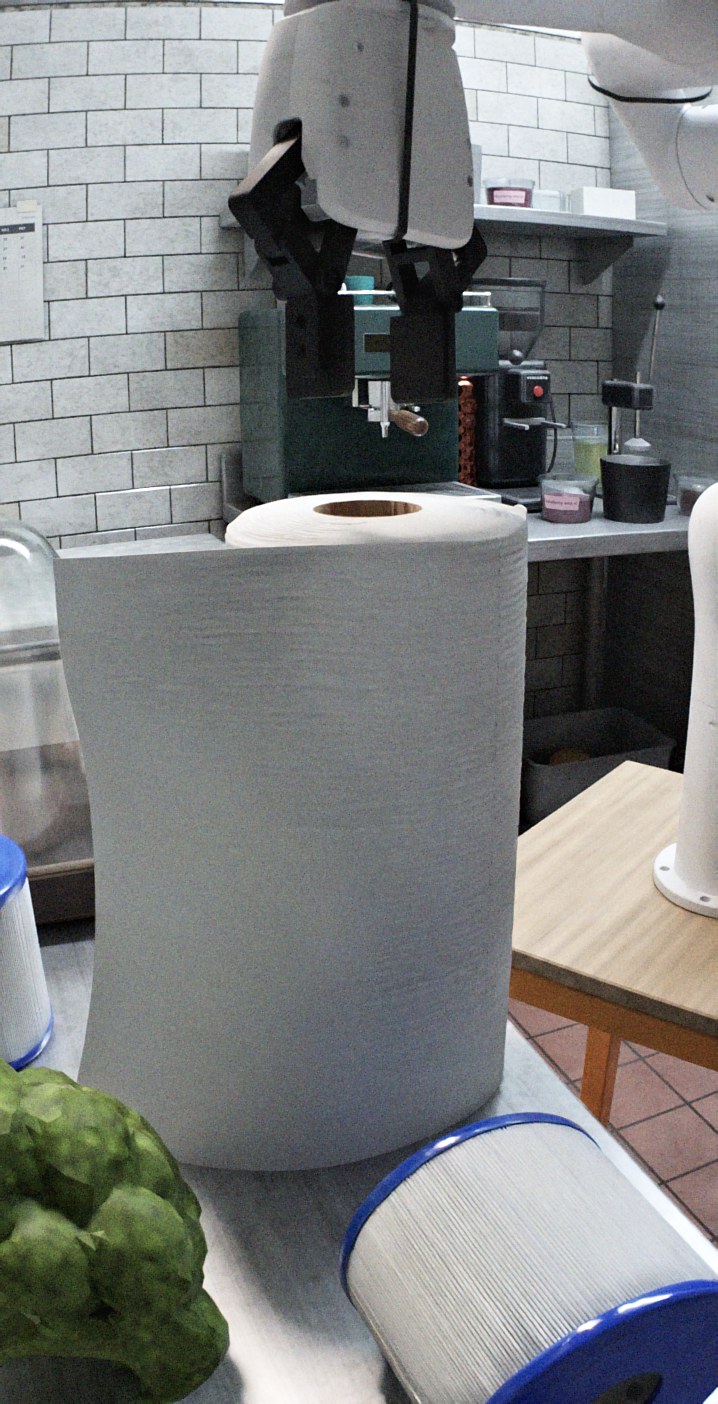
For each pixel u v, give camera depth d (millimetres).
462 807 445
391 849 440
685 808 809
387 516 442
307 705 425
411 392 470
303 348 414
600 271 2297
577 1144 351
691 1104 1778
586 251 2331
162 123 1941
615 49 636
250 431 2070
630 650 2593
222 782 443
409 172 407
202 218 2036
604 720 2514
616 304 2403
